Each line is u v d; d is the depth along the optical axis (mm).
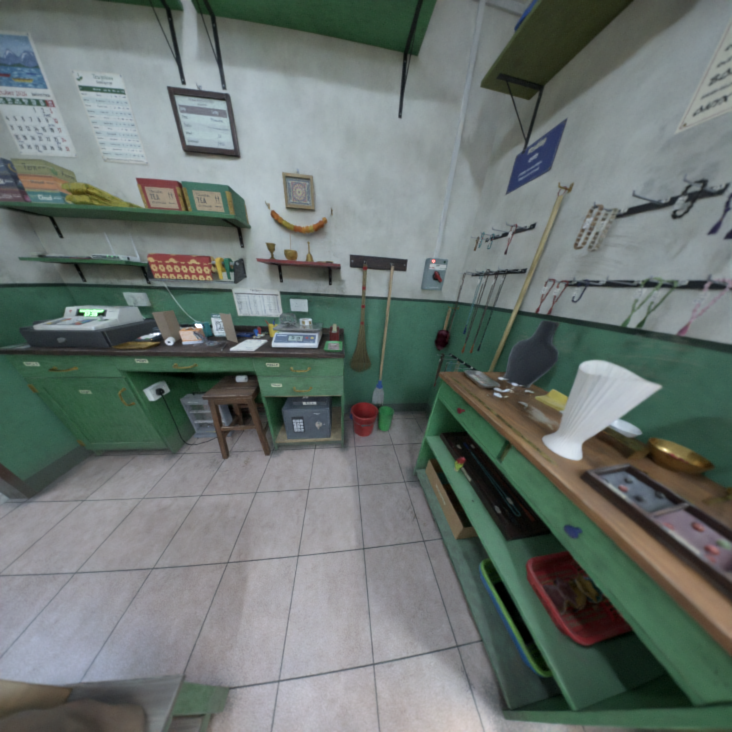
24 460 987
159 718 338
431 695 567
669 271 485
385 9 731
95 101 834
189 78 844
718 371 414
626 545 304
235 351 1019
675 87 451
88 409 1099
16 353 880
